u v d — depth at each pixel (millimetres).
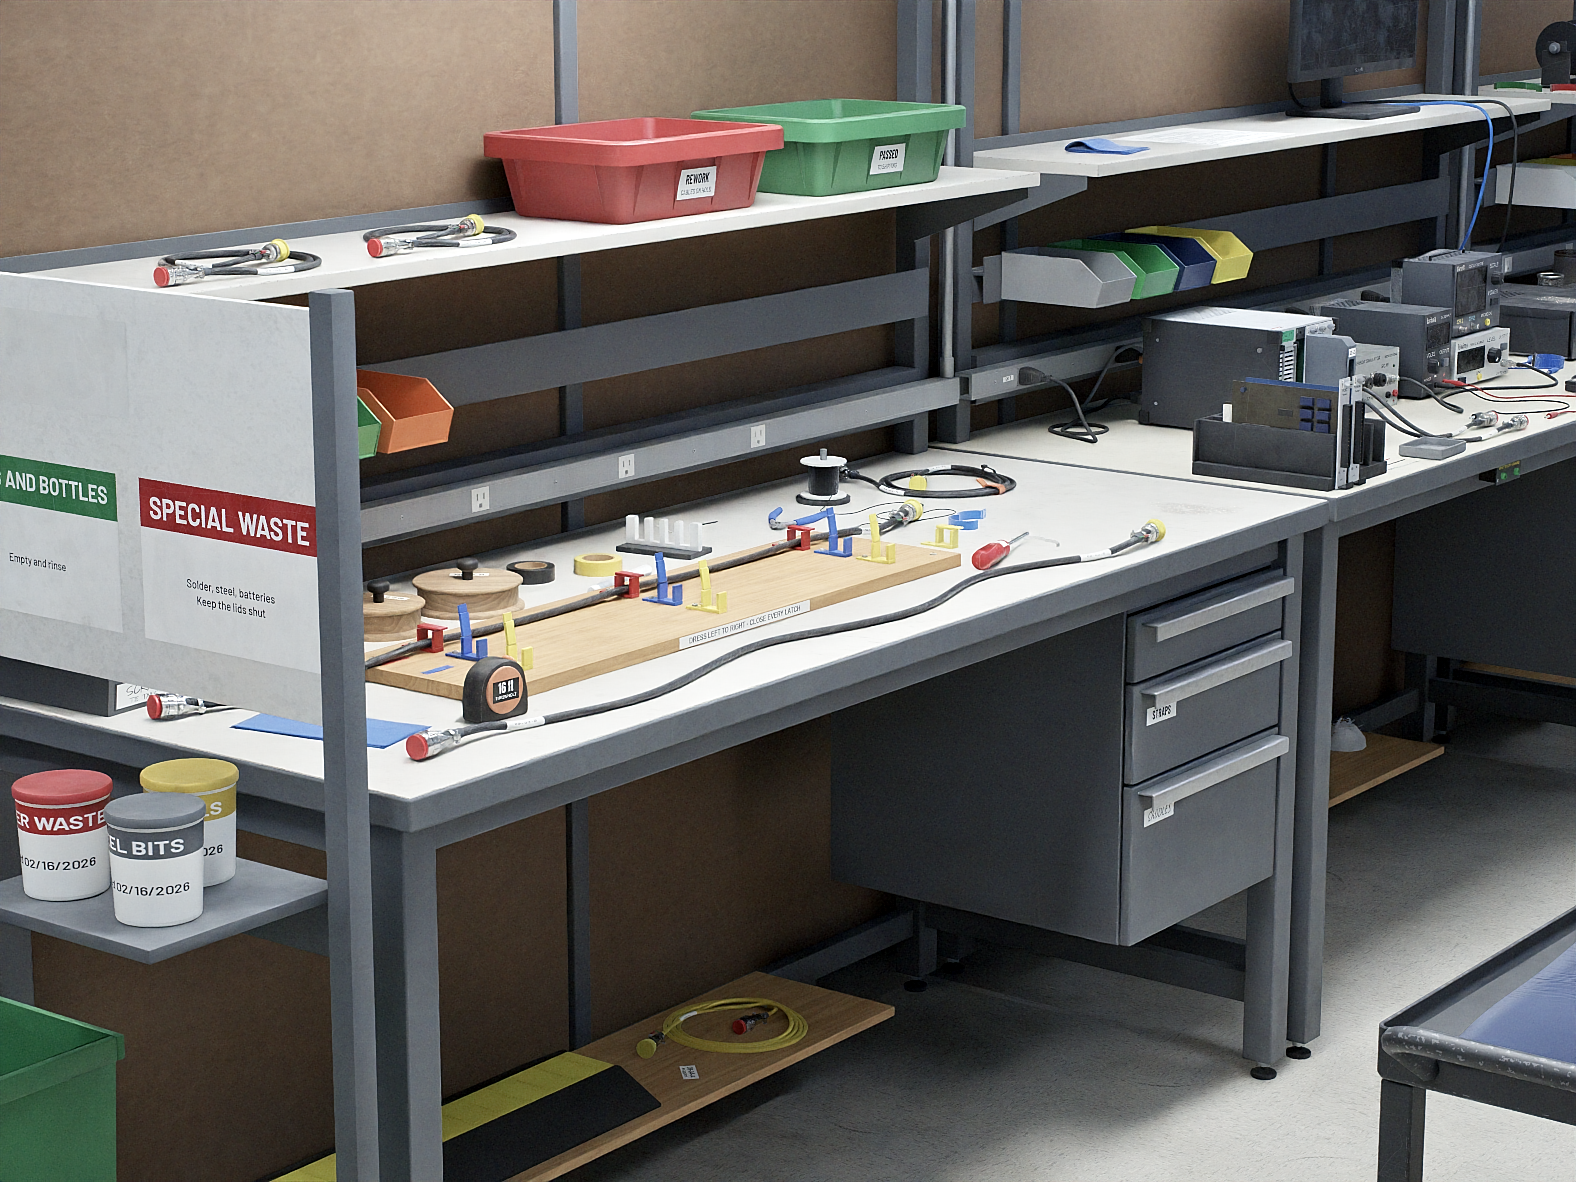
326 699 3252
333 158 4171
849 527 4620
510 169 4341
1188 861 4706
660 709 3655
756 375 4940
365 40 4189
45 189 3807
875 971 5495
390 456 4326
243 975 4236
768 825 5118
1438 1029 2803
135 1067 4106
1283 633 4843
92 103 3846
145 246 3913
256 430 3259
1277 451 4943
